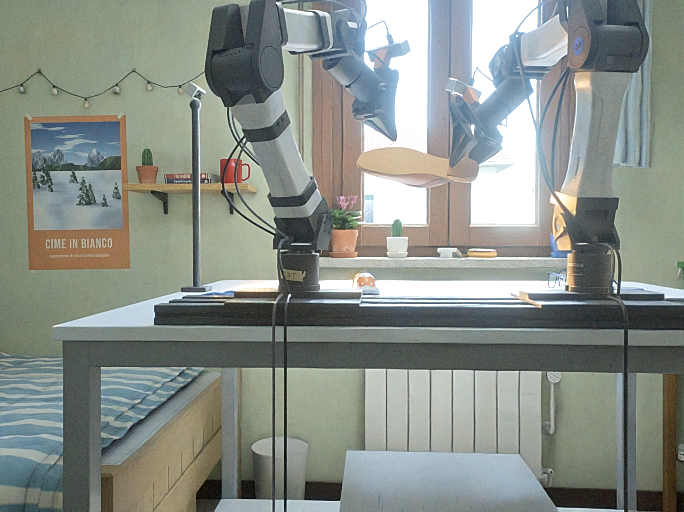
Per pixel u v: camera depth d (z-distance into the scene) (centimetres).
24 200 247.2
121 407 166.2
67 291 247.3
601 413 238.0
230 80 84.0
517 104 121.1
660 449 237.2
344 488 129.2
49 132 246.0
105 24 243.9
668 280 235.5
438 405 228.2
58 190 246.4
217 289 157.8
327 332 89.7
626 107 206.1
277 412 244.2
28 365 215.4
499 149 128.1
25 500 122.8
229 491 189.7
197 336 90.7
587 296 93.5
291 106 241.0
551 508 120.3
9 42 246.0
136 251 245.5
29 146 246.5
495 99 121.6
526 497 125.2
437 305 91.8
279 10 88.0
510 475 136.6
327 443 243.5
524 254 237.9
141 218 245.1
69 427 93.1
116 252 245.7
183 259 244.6
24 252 247.7
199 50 242.3
